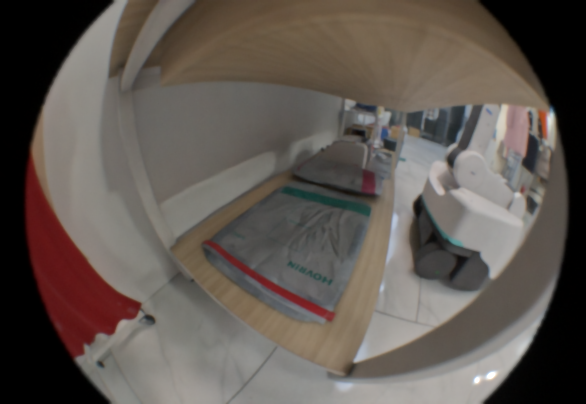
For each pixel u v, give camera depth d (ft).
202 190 1.885
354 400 0.676
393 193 2.369
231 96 1.754
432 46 0.166
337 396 0.744
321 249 1.421
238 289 1.098
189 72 0.494
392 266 1.996
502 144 8.219
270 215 1.808
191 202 1.783
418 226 2.686
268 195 2.190
